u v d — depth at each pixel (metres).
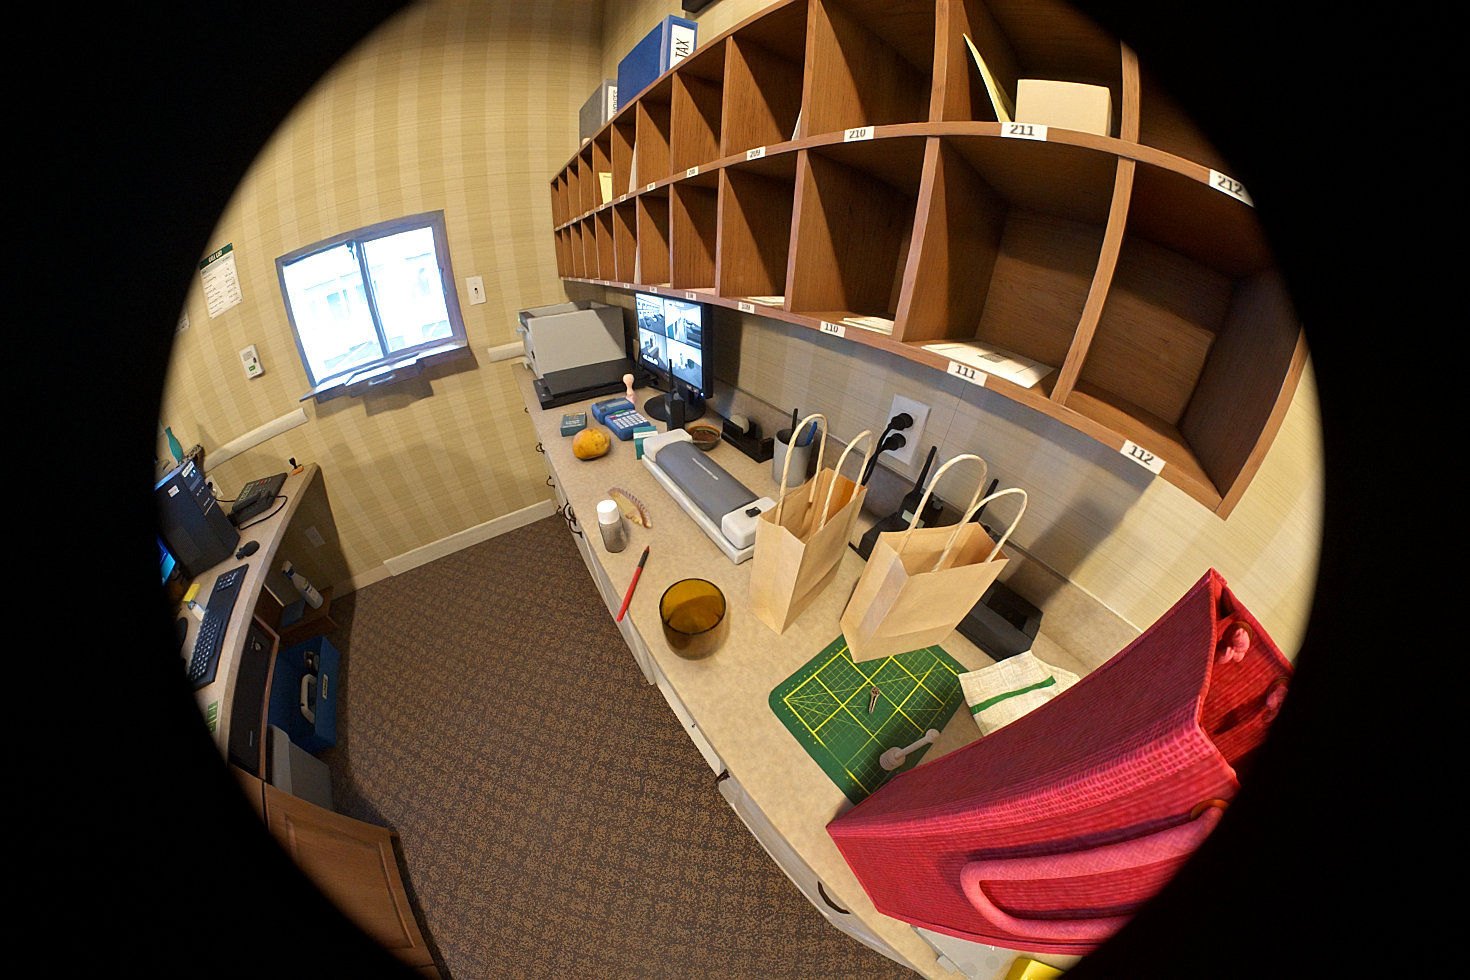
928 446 0.533
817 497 0.470
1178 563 0.255
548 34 0.651
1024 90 0.121
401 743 0.791
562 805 0.789
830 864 0.223
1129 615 0.319
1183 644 0.064
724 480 0.597
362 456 1.083
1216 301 0.151
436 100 0.601
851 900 0.193
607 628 1.343
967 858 0.101
